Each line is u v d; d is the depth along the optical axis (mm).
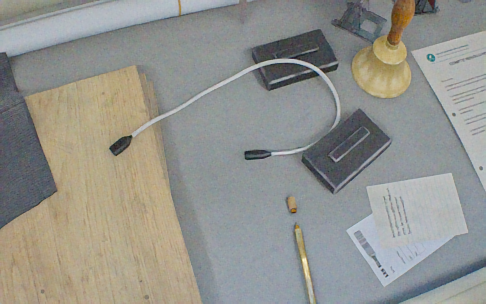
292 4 790
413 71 744
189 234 646
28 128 648
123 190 629
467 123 706
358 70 730
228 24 773
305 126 706
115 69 741
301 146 694
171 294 580
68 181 633
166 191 629
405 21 624
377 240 642
